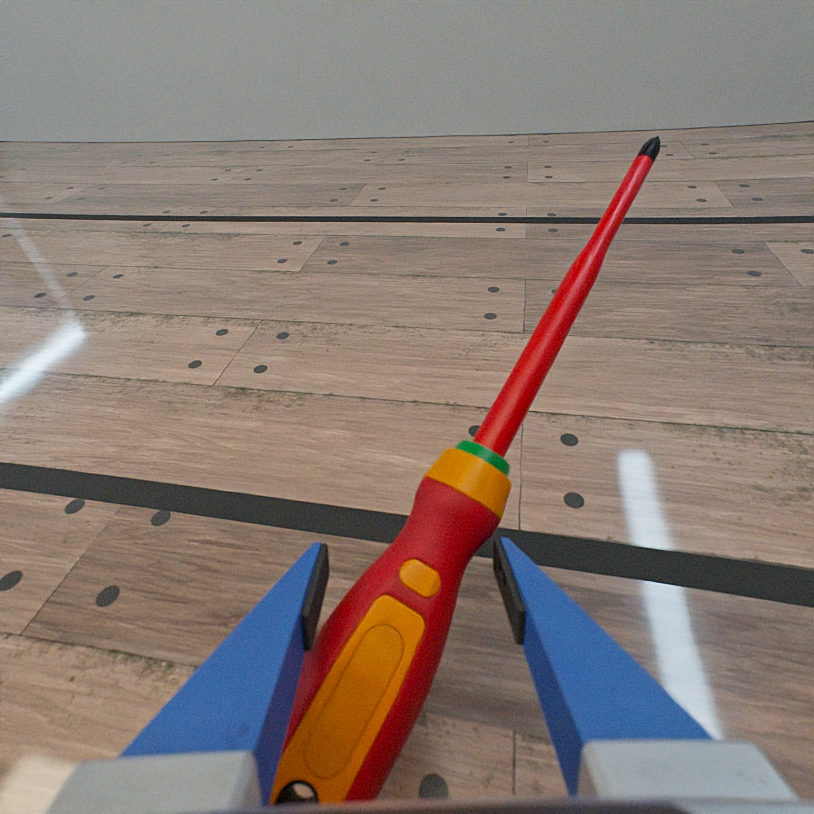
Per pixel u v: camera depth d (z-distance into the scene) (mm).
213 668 96
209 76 766
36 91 840
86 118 853
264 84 758
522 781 153
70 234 542
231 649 101
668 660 176
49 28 769
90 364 345
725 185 520
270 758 88
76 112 850
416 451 261
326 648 121
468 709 169
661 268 394
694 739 80
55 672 188
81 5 738
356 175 638
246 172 682
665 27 625
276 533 228
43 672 189
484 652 182
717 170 556
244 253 473
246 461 264
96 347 362
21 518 245
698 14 612
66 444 284
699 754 75
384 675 117
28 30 777
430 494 135
